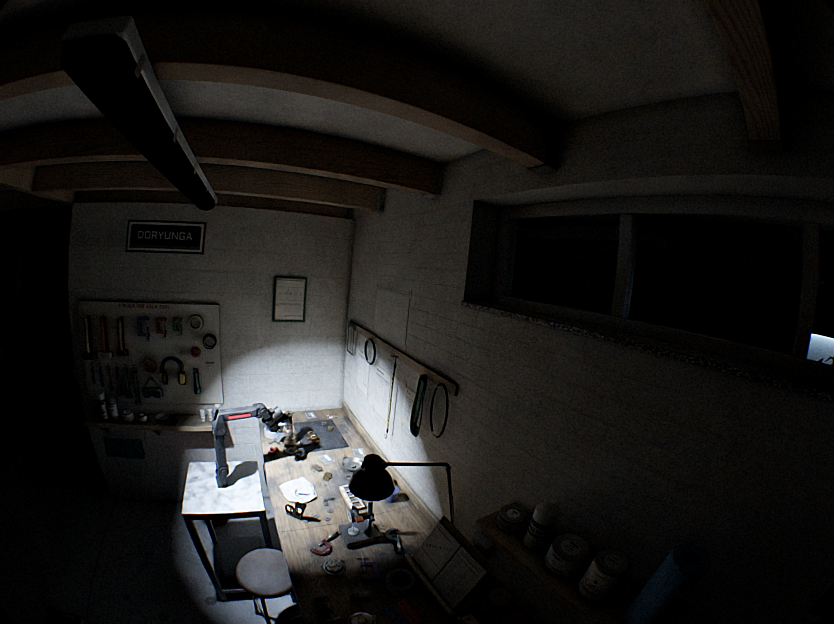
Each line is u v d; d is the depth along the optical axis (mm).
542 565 592
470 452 1088
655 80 424
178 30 300
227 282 1912
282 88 477
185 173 780
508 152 737
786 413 275
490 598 747
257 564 1053
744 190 409
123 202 1430
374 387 1891
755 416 335
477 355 1087
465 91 607
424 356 1395
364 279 2081
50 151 494
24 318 2092
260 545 1491
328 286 2281
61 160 550
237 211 1866
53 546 696
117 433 1556
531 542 654
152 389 1690
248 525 1861
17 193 902
